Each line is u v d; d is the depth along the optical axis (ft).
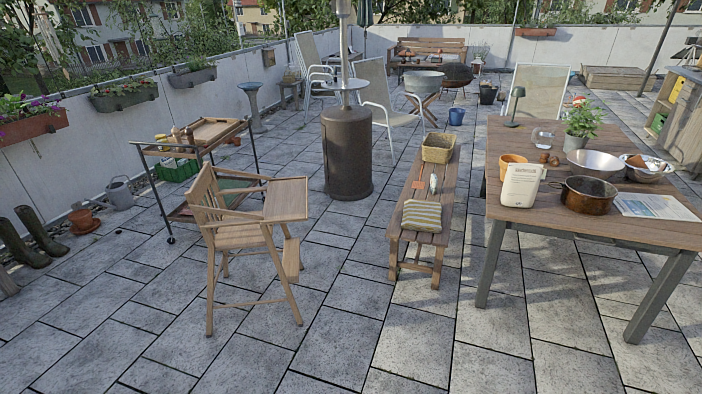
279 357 5.876
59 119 8.512
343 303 6.876
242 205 10.179
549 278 7.351
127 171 11.106
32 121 7.979
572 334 6.147
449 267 7.705
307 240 8.668
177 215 8.486
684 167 11.717
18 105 7.776
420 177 8.344
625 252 8.024
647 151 12.912
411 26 26.507
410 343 6.059
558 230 5.210
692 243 4.564
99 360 5.898
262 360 5.834
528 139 7.860
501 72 25.996
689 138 11.015
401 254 8.124
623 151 7.174
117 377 5.629
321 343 6.096
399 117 12.781
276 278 7.522
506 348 5.936
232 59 15.033
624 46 22.853
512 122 8.602
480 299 6.552
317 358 5.846
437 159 8.957
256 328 6.400
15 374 5.710
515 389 5.321
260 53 16.911
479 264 7.774
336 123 9.101
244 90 14.604
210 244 5.482
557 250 8.135
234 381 5.527
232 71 15.167
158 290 7.285
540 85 11.124
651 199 5.493
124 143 10.864
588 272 7.481
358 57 23.117
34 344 6.201
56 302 7.060
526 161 5.932
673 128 11.959
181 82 11.910
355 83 9.257
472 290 7.101
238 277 7.572
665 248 4.819
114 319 6.661
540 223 5.066
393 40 27.446
